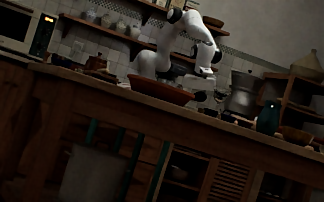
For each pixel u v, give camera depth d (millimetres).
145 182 5359
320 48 6471
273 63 6319
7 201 3455
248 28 6205
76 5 5659
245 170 5834
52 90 3304
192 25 4180
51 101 3137
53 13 5601
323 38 6473
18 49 4993
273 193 6426
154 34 5906
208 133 3364
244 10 6177
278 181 6434
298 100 6435
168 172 5523
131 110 3221
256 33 6236
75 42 5676
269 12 6262
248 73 5764
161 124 3277
